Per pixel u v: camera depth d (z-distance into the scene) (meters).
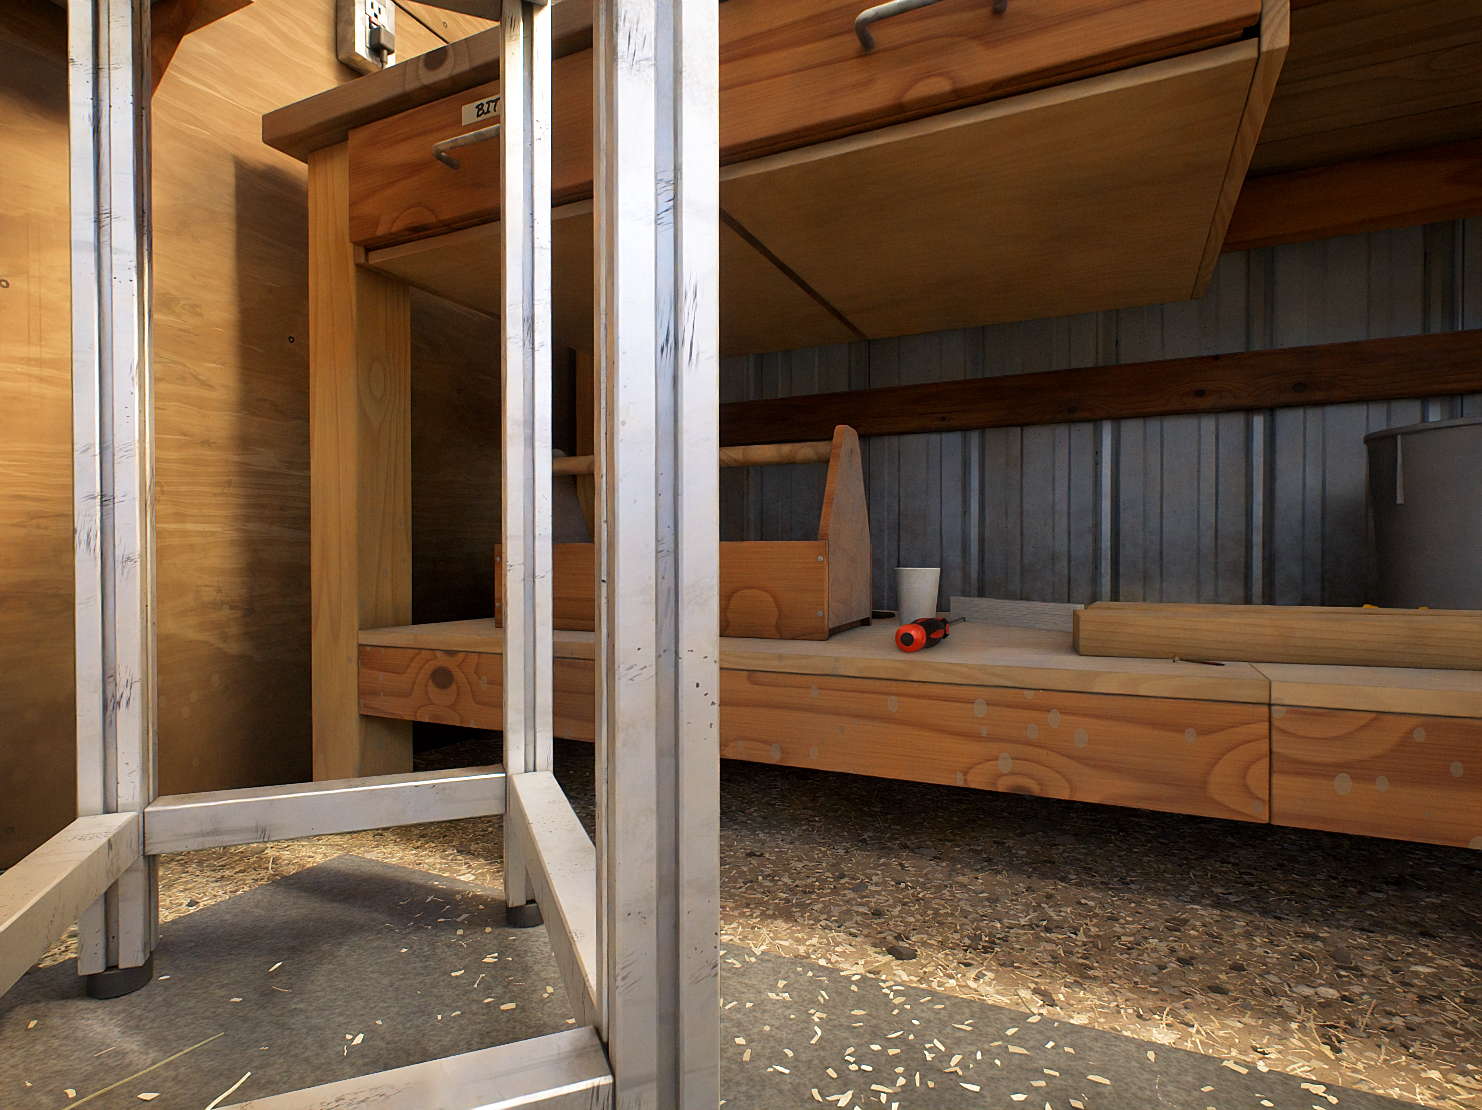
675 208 0.293
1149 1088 0.486
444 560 1.357
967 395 1.450
